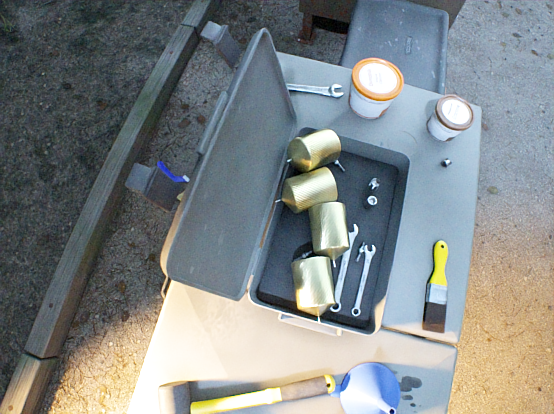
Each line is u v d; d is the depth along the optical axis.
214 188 0.421
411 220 0.672
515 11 1.913
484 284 1.371
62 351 1.261
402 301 0.622
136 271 1.372
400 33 1.035
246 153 0.489
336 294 0.590
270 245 0.639
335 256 0.574
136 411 0.553
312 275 0.537
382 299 0.568
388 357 0.590
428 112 0.755
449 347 0.596
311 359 0.588
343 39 1.782
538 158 1.572
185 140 1.566
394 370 0.582
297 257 0.616
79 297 1.319
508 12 1.907
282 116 0.598
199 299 0.619
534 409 1.207
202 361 0.584
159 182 0.328
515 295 1.356
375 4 1.076
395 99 0.764
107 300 1.328
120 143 1.435
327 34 1.792
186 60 1.692
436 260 0.634
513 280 1.377
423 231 0.665
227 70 1.700
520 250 1.420
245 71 0.435
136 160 1.509
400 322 0.609
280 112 0.585
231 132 0.434
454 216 0.676
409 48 1.014
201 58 1.726
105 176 1.384
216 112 0.378
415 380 0.575
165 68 1.567
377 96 0.656
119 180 1.412
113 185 1.378
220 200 0.442
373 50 1.007
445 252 0.637
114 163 1.404
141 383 0.569
